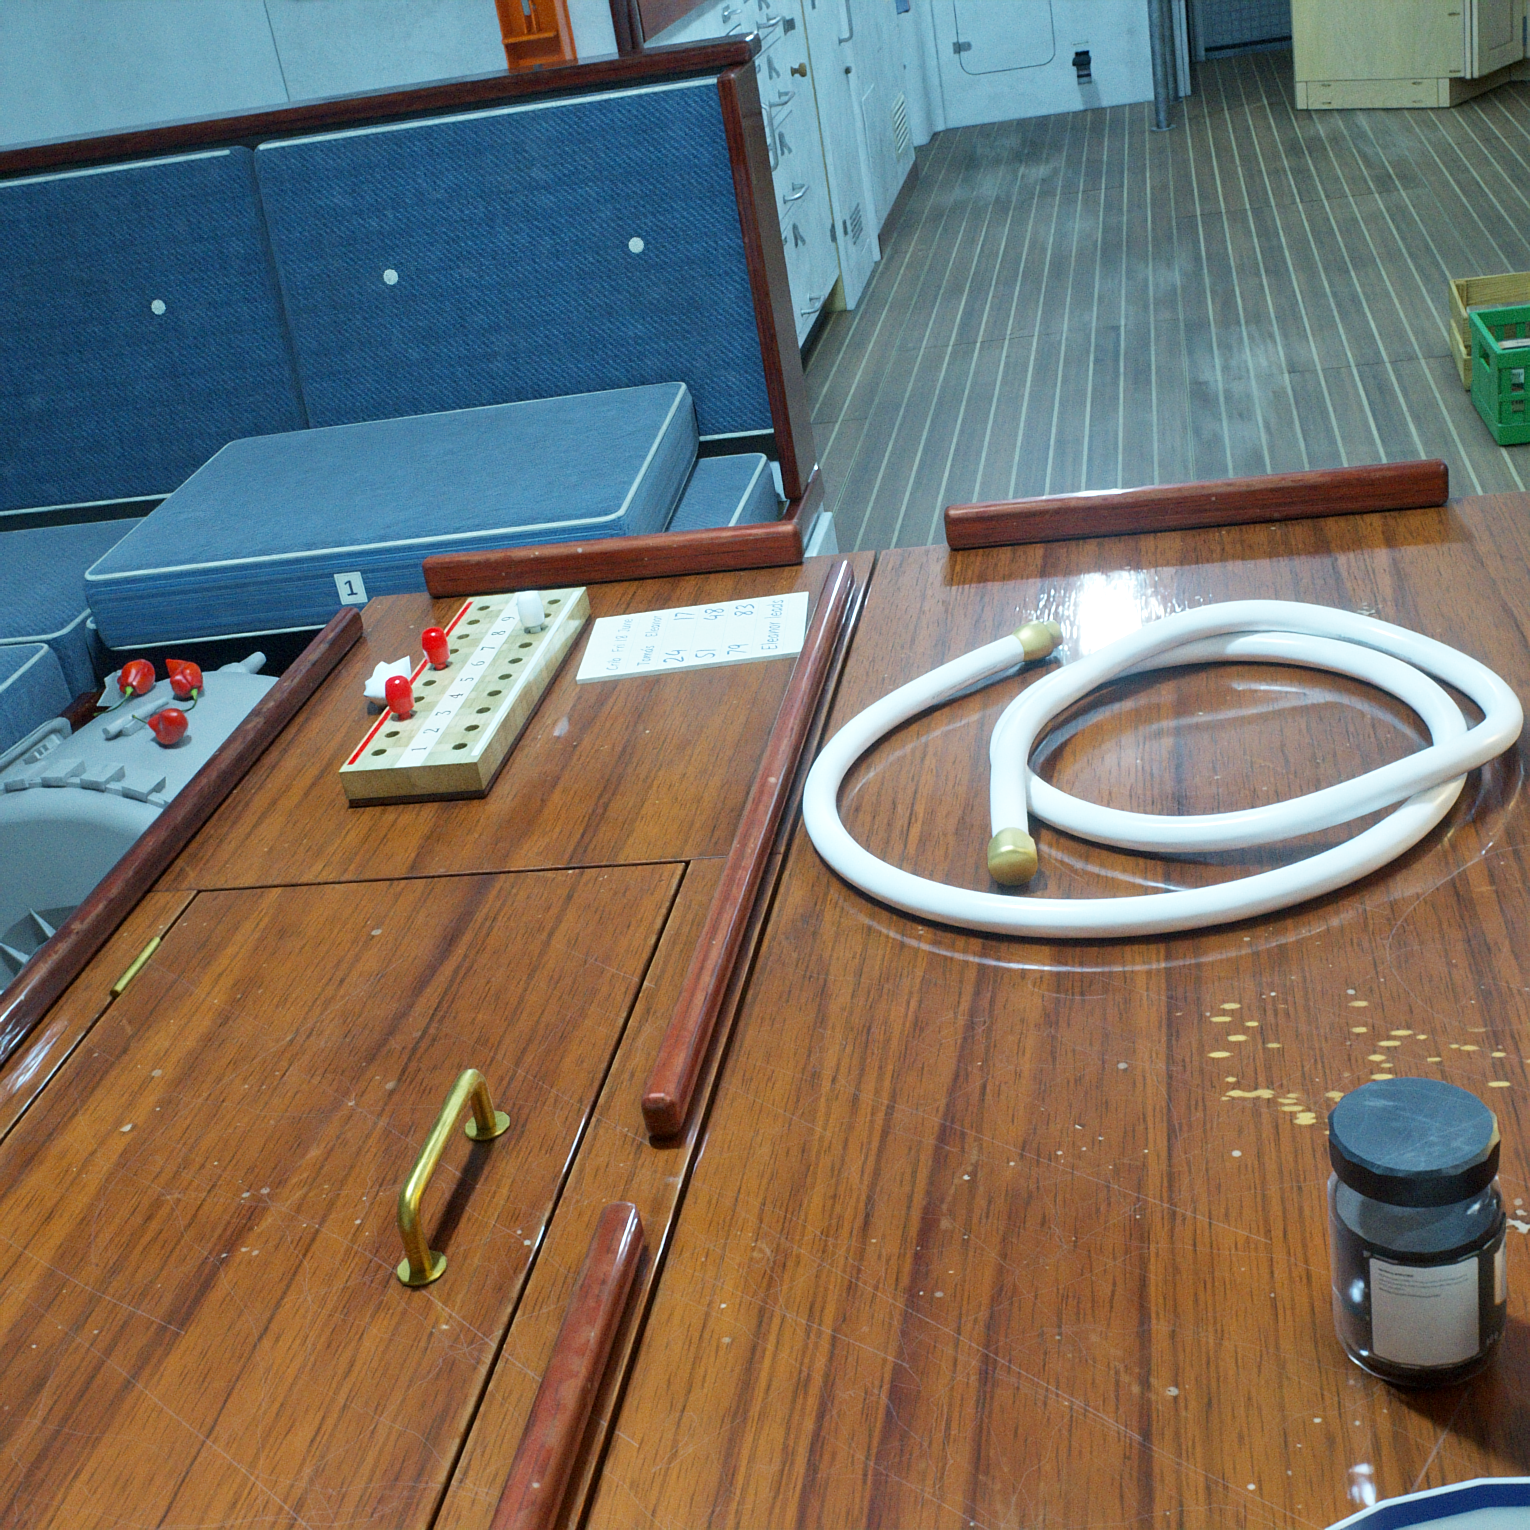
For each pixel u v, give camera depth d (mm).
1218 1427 653
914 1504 644
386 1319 766
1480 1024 822
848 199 5165
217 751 1232
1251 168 5869
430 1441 704
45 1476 720
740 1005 931
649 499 2303
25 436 2821
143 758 1869
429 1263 786
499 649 1303
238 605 2277
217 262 2686
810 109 4826
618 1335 737
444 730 1199
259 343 2713
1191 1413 660
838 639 1290
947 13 7131
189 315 2718
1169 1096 812
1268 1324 690
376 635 1431
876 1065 864
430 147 2584
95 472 2820
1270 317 4455
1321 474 1334
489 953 1002
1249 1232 733
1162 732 1101
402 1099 898
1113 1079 828
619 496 2230
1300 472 1341
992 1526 632
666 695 1254
